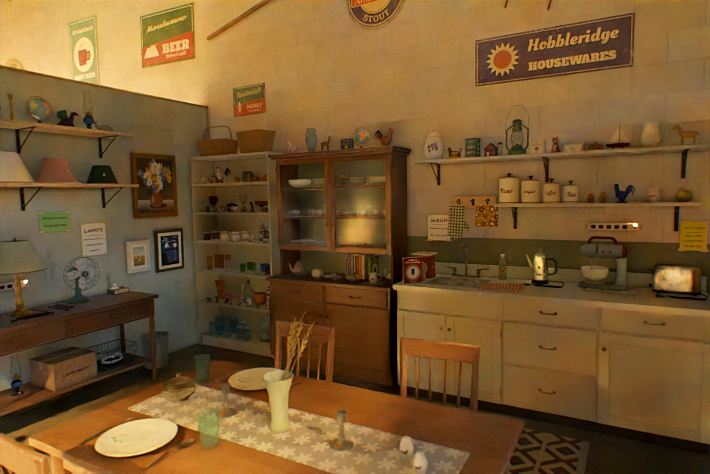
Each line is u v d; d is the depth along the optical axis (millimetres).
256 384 2130
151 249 4732
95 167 4011
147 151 4666
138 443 1634
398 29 4150
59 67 6617
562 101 3566
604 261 3516
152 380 4229
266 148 4719
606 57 3401
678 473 2691
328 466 1476
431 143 3860
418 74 4095
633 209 3399
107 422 1806
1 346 3183
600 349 3036
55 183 3596
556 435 3129
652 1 3245
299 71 4687
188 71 5420
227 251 5336
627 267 3447
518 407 3409
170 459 1540
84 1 6231
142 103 4606
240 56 5033
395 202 4030
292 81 4737
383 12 4192
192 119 5137
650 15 3256
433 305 3587
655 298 3043
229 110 5169
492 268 3898
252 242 4796
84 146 4125
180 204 5026
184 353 4950
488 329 3386
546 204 3488
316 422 1773
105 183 3993
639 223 3388
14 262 3374
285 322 2514
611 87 3404
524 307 3245
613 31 3368
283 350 4488
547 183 3526
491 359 3393
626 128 3379
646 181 3347
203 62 5297
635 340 2937
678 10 3179
